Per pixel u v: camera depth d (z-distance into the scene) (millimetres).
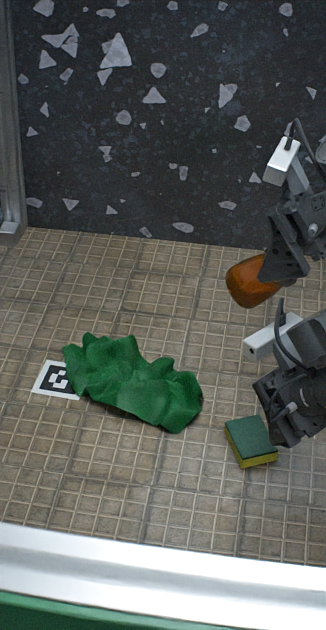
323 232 1098
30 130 1624
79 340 1487
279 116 1527
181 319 1538
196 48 1471
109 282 1620
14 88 1558
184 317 1543
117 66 1515
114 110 1572
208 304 1574
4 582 386
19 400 1368
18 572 391
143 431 1322
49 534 409
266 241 1699
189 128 1571
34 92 1572
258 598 393
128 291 1600
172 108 1551
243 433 1290
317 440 1312
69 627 382
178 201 1674
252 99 1515
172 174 1638
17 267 1653
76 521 1182
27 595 382
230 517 1193
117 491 1227
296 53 1447
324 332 1014
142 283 1620
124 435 1314
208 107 1539
